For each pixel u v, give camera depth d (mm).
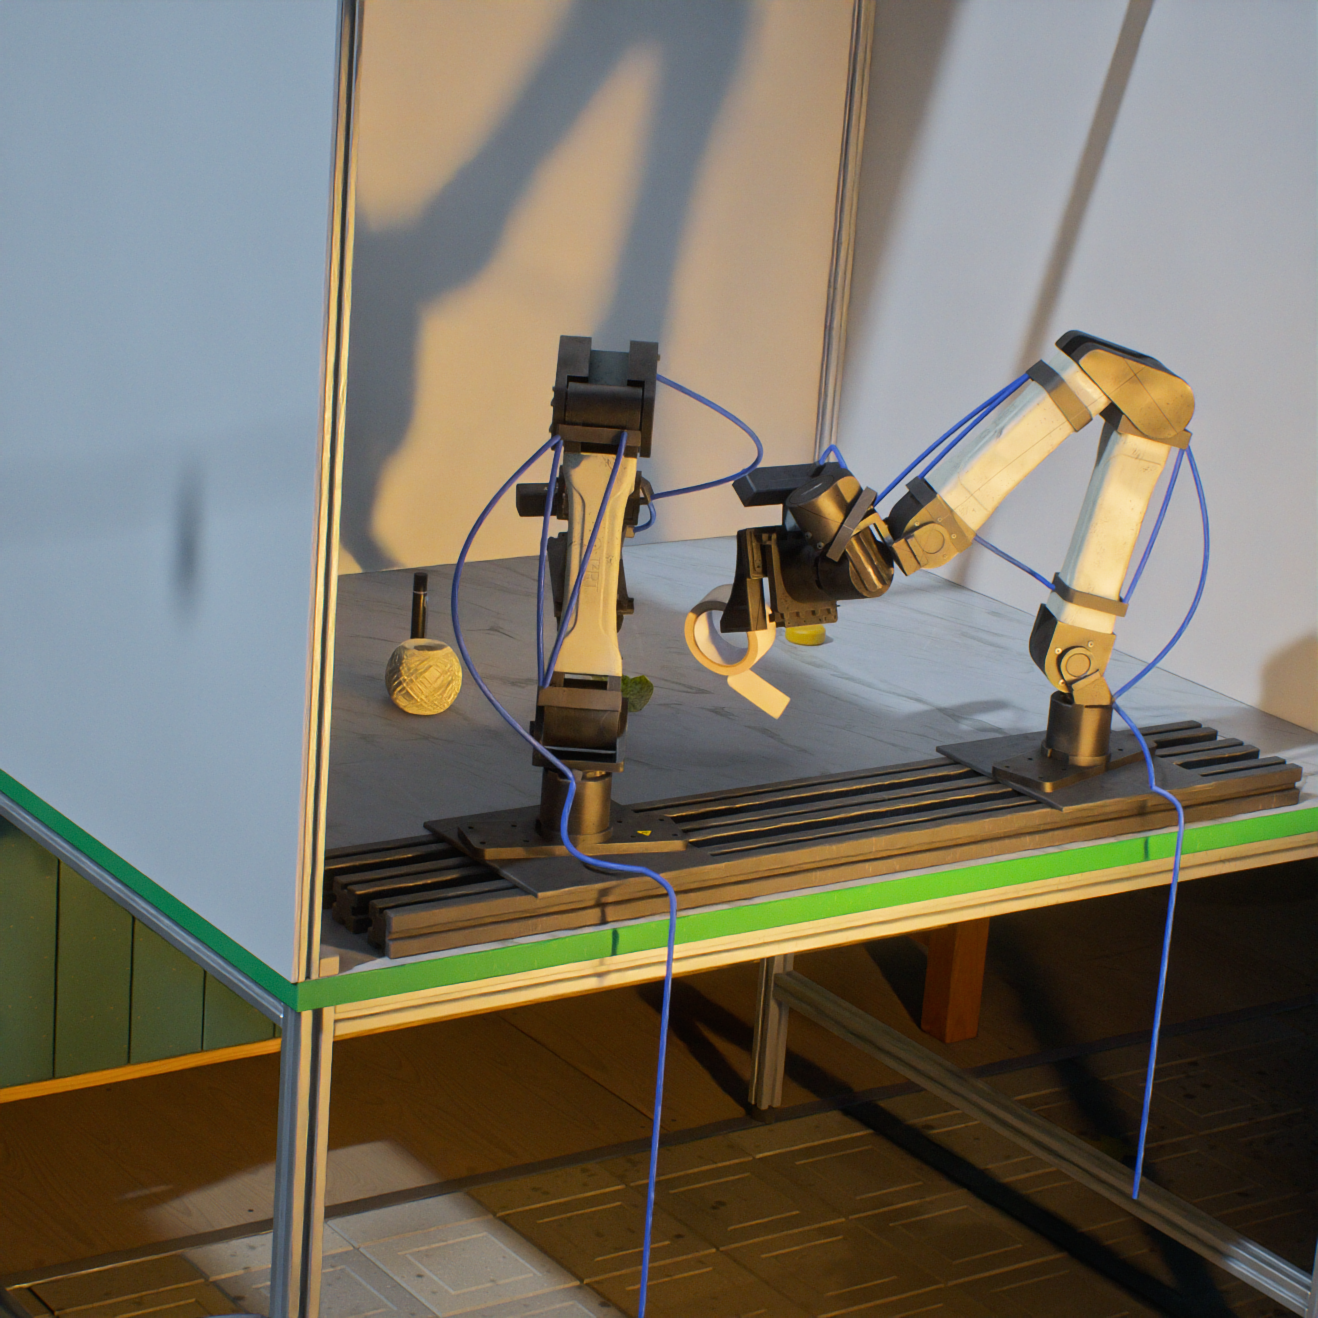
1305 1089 4910
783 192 4297
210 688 2957
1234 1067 4968
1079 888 3389
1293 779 3516
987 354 4163
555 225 4125
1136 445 3329
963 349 4200
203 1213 4291
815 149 4305
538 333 4156
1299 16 3677
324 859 3070
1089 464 4031
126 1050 4201
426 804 3342
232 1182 4380
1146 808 3420
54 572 3198
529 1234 4299
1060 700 3423
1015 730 3703
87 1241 4197
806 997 4541
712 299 4283
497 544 4209
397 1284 4149
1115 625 4023
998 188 4114
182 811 3027
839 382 4405
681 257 4240
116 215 3011
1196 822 3455
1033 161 4057
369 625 3907
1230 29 3765
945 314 4221
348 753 3472
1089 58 3957
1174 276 3879
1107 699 3395
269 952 2917
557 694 3081
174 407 2957
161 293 2954
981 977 4974
